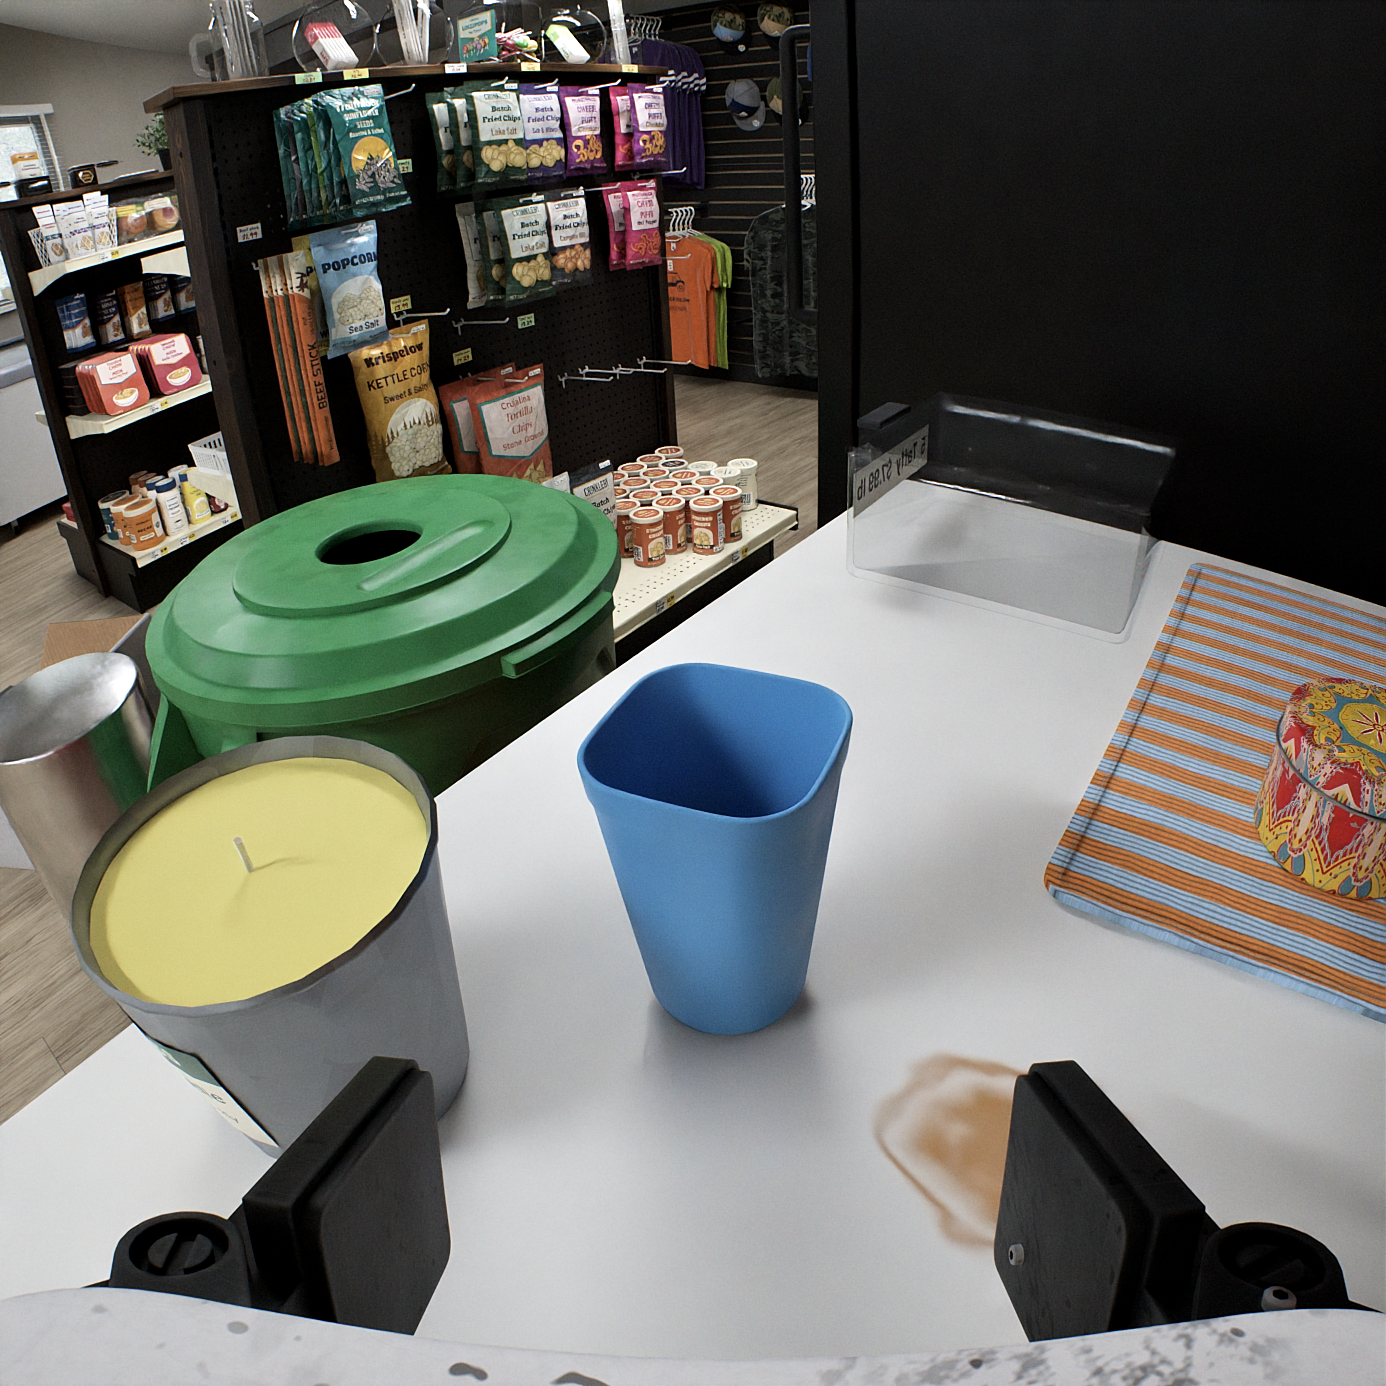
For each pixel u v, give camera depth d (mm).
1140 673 436
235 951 199
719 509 2162
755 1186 233
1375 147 524
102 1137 239
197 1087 211
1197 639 454
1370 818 269
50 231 2133
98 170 3741
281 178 1383
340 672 832
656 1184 235
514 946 312
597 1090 262
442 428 1919
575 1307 204
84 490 2653
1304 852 296
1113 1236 71
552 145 1725
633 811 221
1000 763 383
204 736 902
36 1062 1246
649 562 2160
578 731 419
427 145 1606
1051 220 716
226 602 944
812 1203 227
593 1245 219
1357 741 283
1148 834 333
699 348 4184
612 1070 268
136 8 3128
